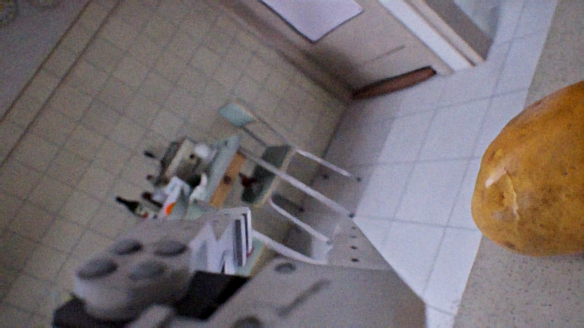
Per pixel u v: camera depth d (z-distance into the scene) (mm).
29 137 1897
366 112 2477
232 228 134
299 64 2537
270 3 2259
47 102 1938
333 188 2323
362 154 2248
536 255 199
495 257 248
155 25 2193
